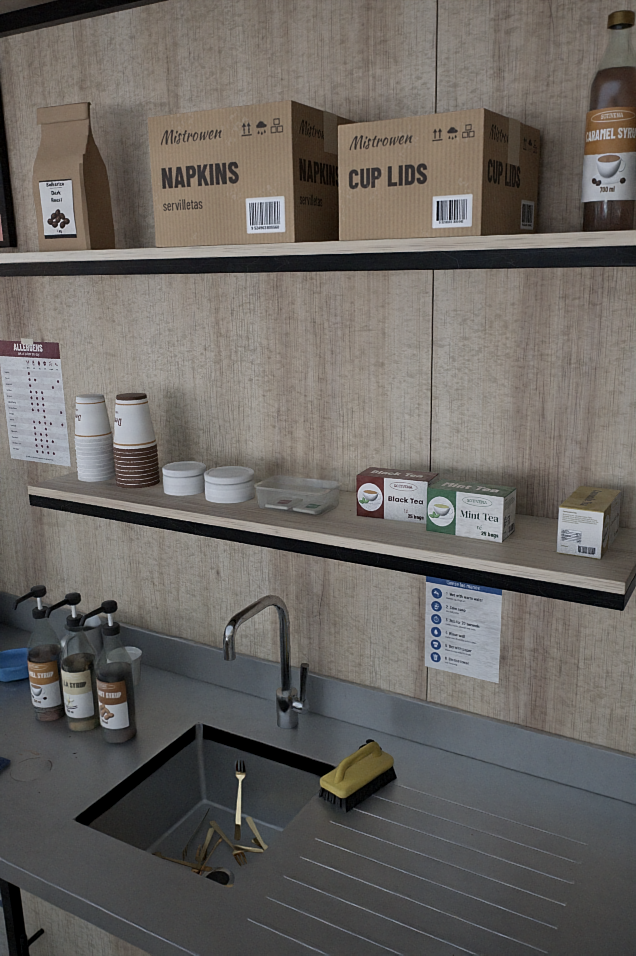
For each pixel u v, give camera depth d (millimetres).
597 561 1215
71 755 1634
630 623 1397
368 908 1228
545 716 1515
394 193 1158
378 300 1495
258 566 1775
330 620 1711
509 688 1539
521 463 1429
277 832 1684
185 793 1732
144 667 1987
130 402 1642
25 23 1720
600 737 1471
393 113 1403
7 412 2062
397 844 1362
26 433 2045
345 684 1709
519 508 1450
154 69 1622
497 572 1225
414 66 1367
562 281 1327
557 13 1243
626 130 1096
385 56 1388
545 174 1303
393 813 1442
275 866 1321
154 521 1552
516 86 1295
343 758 1605
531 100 1289
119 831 1559
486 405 1437
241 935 1187
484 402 1438
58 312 1901
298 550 1399
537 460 1414
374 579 1634
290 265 1249
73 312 1877
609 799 1466
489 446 1452
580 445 1372
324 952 1152
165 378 1786
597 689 1453
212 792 1771
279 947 1164
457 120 1088
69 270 1476
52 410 1980
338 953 1152
